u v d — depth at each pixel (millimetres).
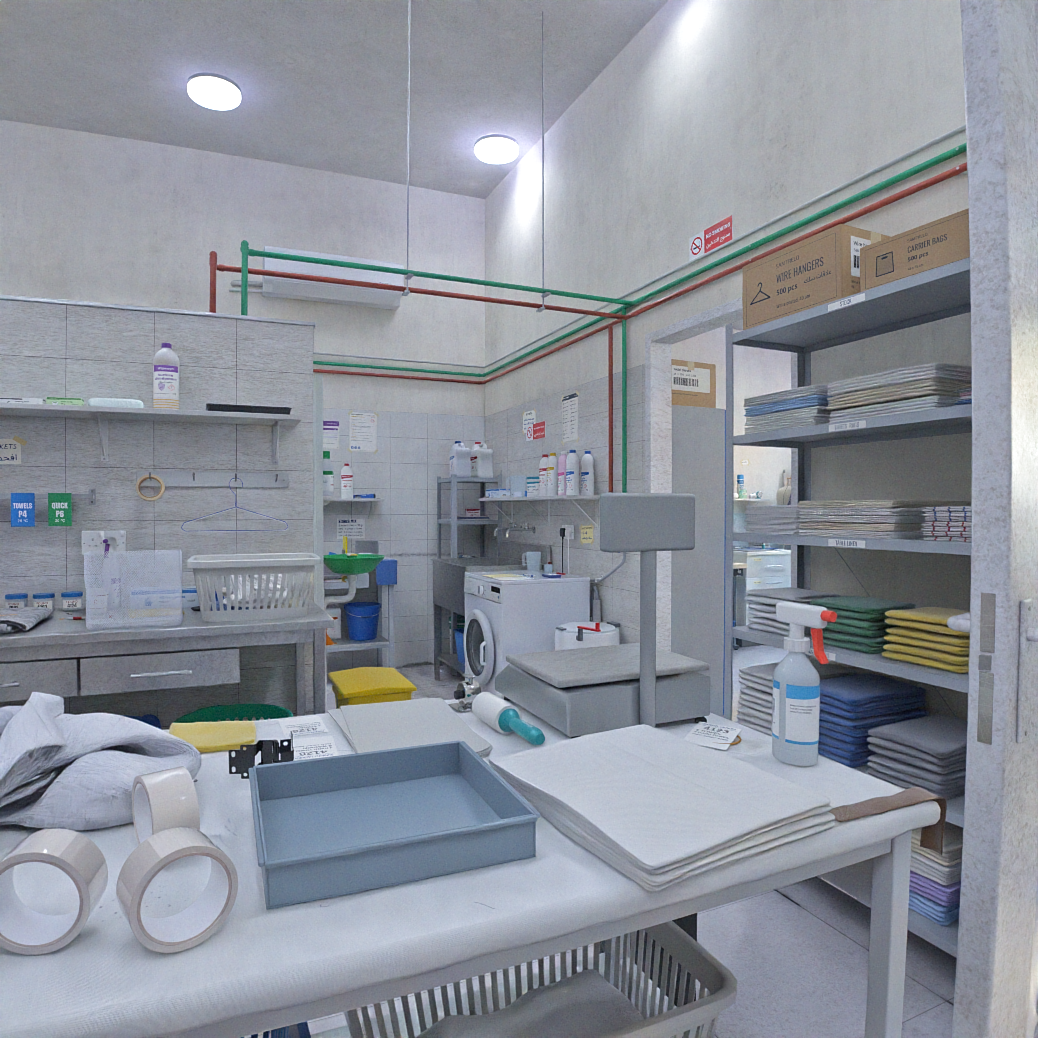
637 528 1172
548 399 4654
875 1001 931
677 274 3361
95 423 2549
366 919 656
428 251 5510
